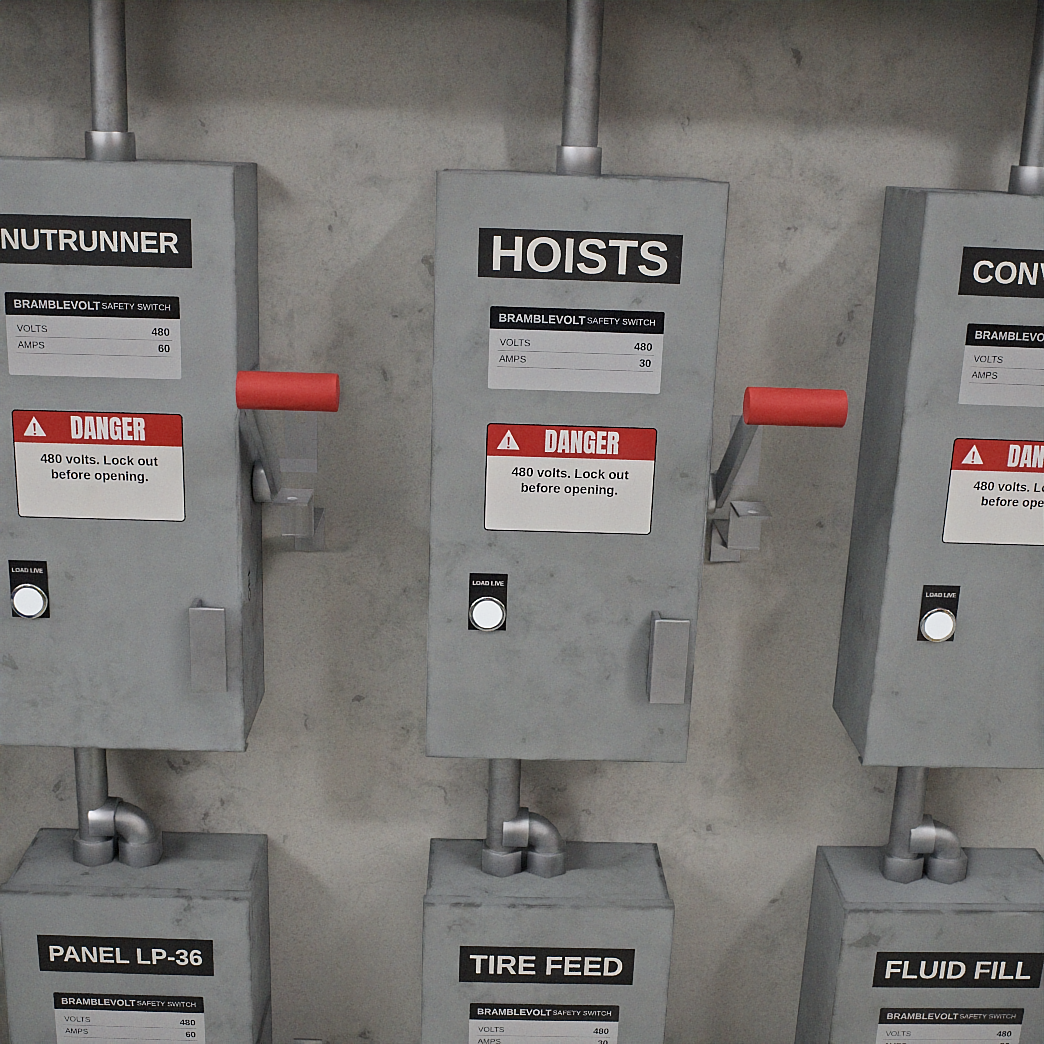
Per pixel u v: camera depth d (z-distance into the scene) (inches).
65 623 43.72
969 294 41.45
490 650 44.28
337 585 48.49
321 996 53.06
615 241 40.80
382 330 46.08
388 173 44.68
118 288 40.87
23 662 44.05
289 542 48.02
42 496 42.54
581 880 48.76
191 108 43.98
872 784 51.08
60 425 41.94
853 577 47.83
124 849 48.38
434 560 43.41
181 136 44.21
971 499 43.22
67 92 43.75
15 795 50.45
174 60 43.56
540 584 43.70
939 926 47.46
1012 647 44.66
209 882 47.69
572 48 41.50
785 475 47.76
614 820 51.24
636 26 43.60
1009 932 47.60
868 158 44.88
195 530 42.97
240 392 38.66
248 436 43.76
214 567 43.31
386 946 52.51
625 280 41.12
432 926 47.00
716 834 51.50
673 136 44.56
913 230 42.06
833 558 48.62
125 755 50.10
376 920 52.19
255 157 44.45
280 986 52.90
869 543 45.99
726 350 46.52
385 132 44.33
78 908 46.53
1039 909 47.64
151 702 44.52
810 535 48.37
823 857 50.85
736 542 45.06
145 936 46.88
